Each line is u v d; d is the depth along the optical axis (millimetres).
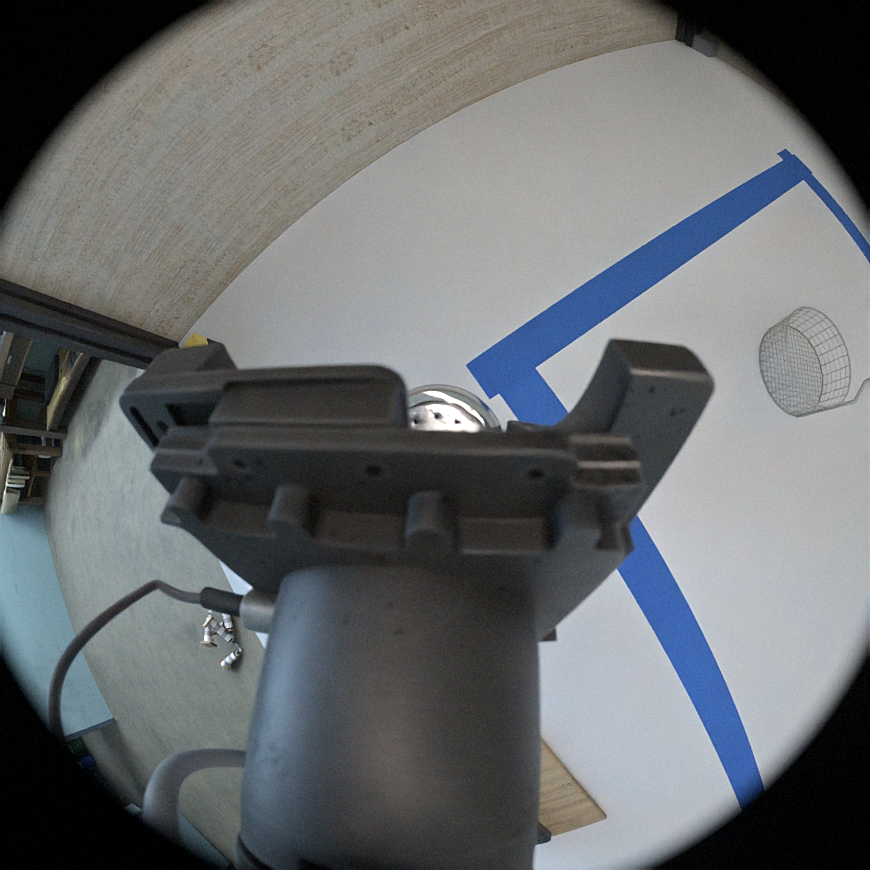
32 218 152
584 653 267
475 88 336
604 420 63
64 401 1785
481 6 211
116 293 311
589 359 294
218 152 260
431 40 246
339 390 51
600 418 65
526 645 54
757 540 232
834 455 209
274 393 51
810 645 189
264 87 221
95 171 177
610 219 298
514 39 269
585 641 268
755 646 215
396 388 51
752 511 237
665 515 263
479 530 50
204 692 1313
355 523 52
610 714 249
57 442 2093
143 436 62
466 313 329
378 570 53
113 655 1623
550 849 227
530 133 331
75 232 209
